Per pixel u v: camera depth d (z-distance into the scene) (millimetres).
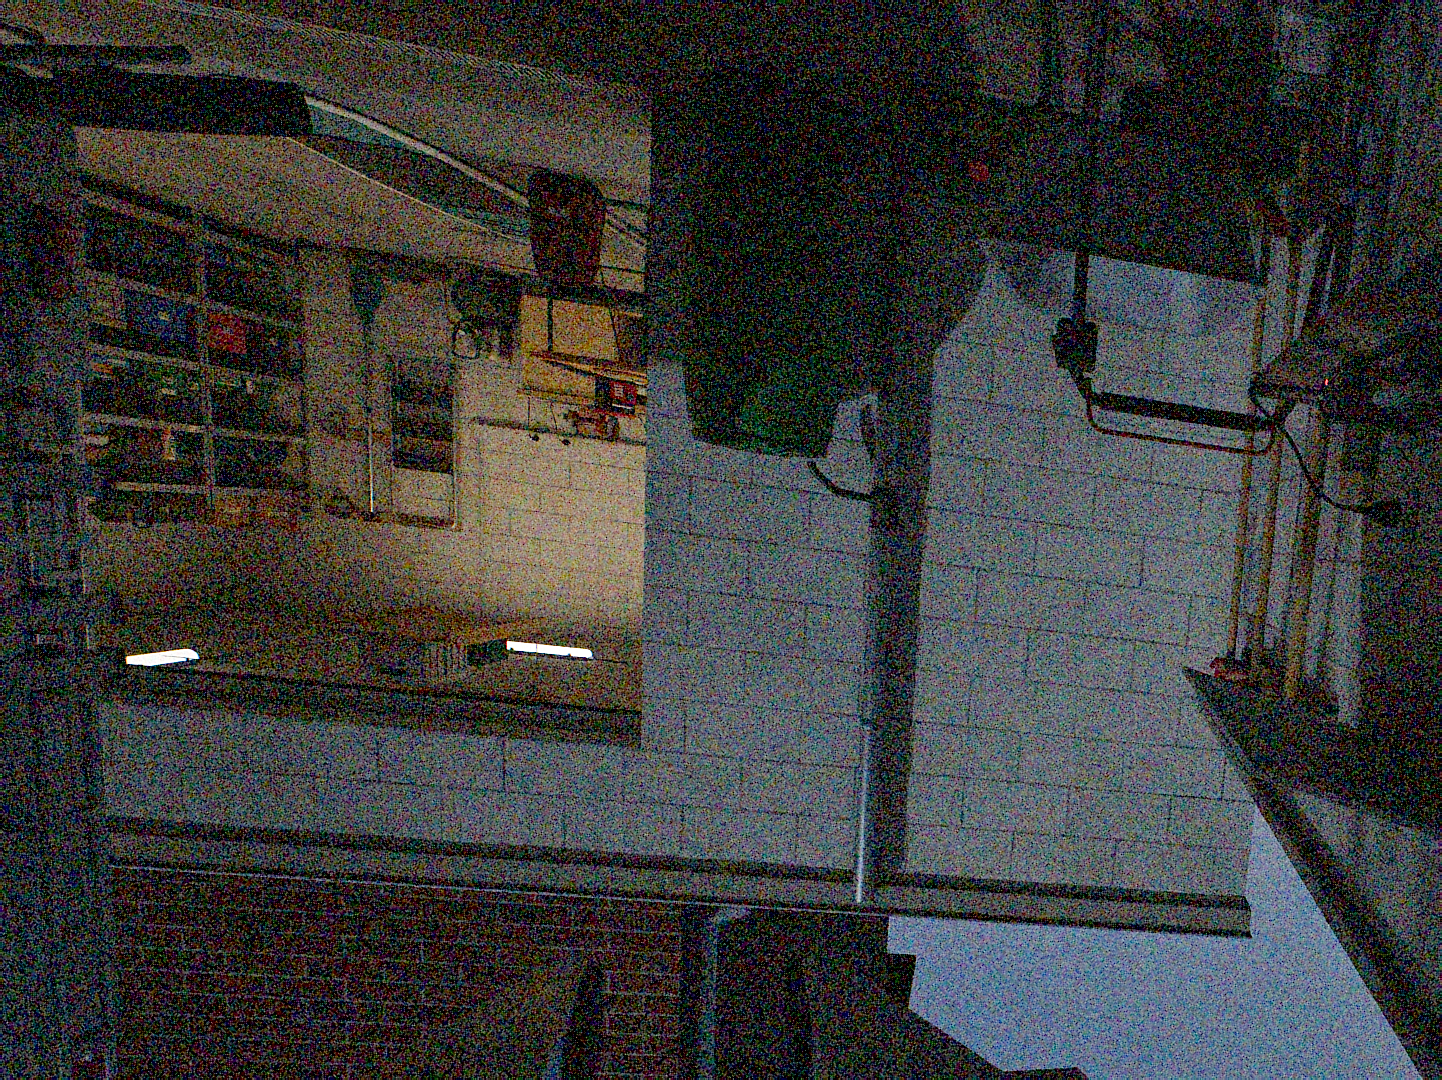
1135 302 3595
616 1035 4929
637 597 9818
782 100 3911
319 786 4538
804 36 3495
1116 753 5070
